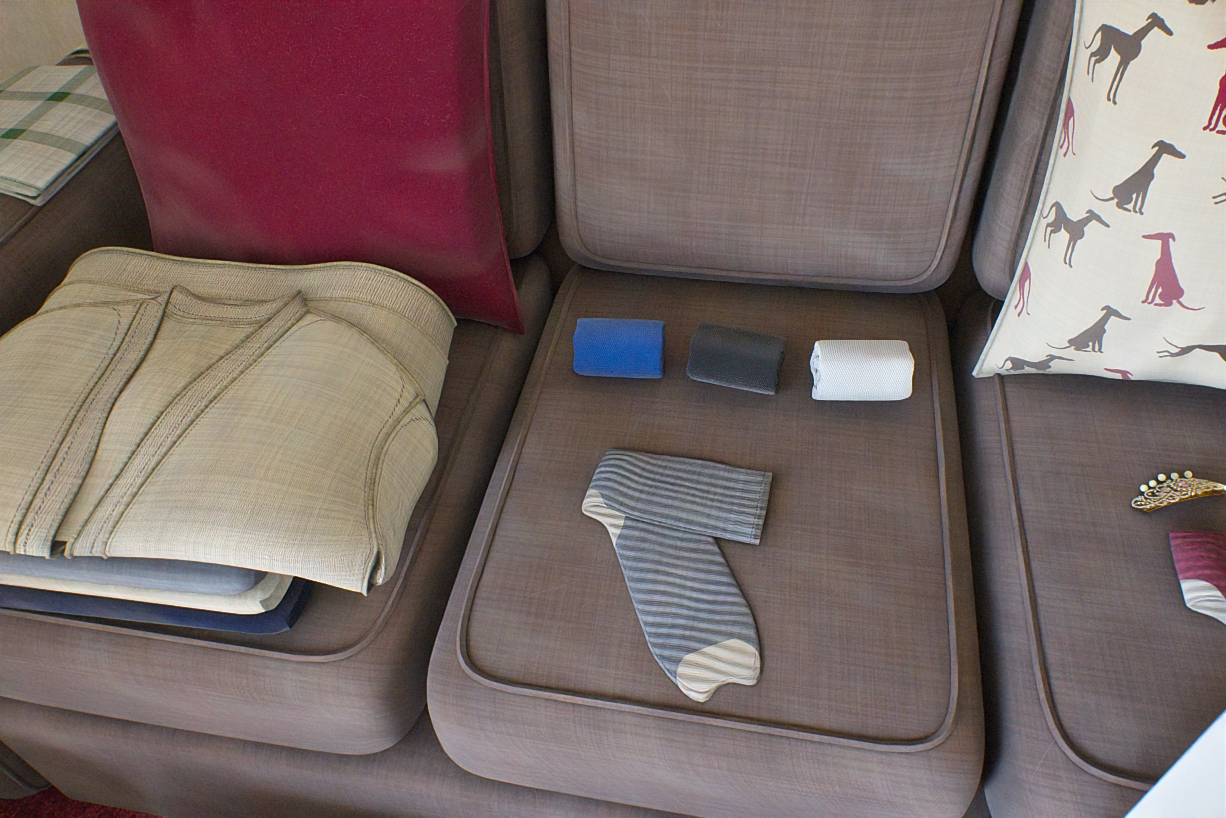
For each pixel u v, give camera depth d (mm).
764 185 930
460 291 949
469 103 851
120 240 1016
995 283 967
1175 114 725
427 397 824
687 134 914
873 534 791
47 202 928
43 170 929
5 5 1356
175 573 686
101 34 843
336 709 728
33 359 794
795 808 689
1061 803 651
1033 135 869
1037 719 687
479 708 710
